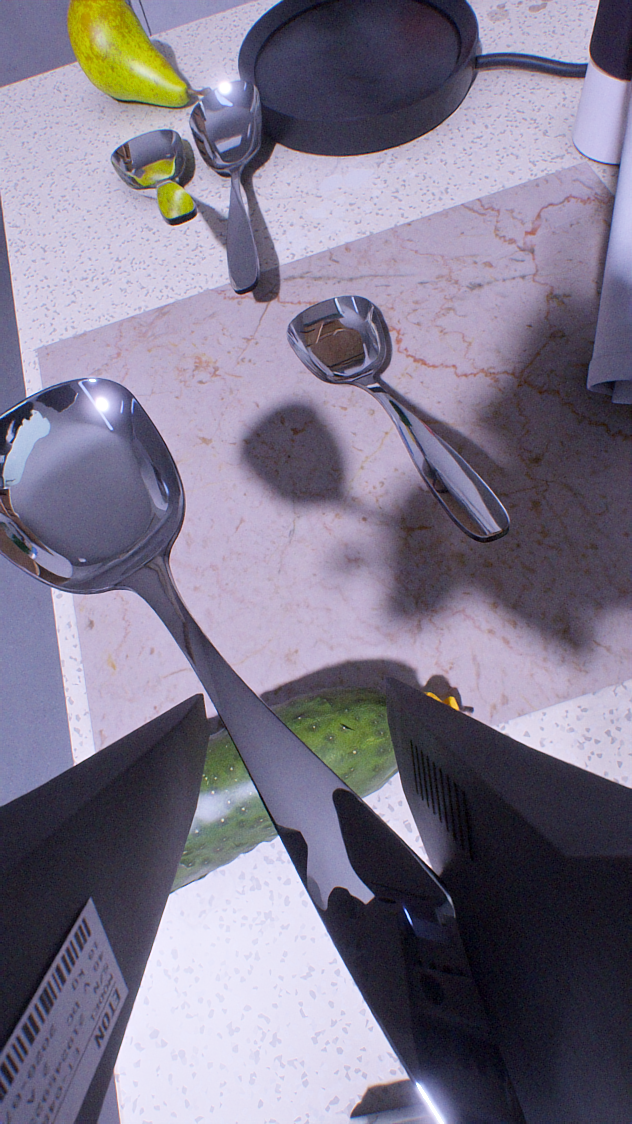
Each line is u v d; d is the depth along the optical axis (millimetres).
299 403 270
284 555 242
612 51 257
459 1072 57
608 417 247
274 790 76
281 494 253
